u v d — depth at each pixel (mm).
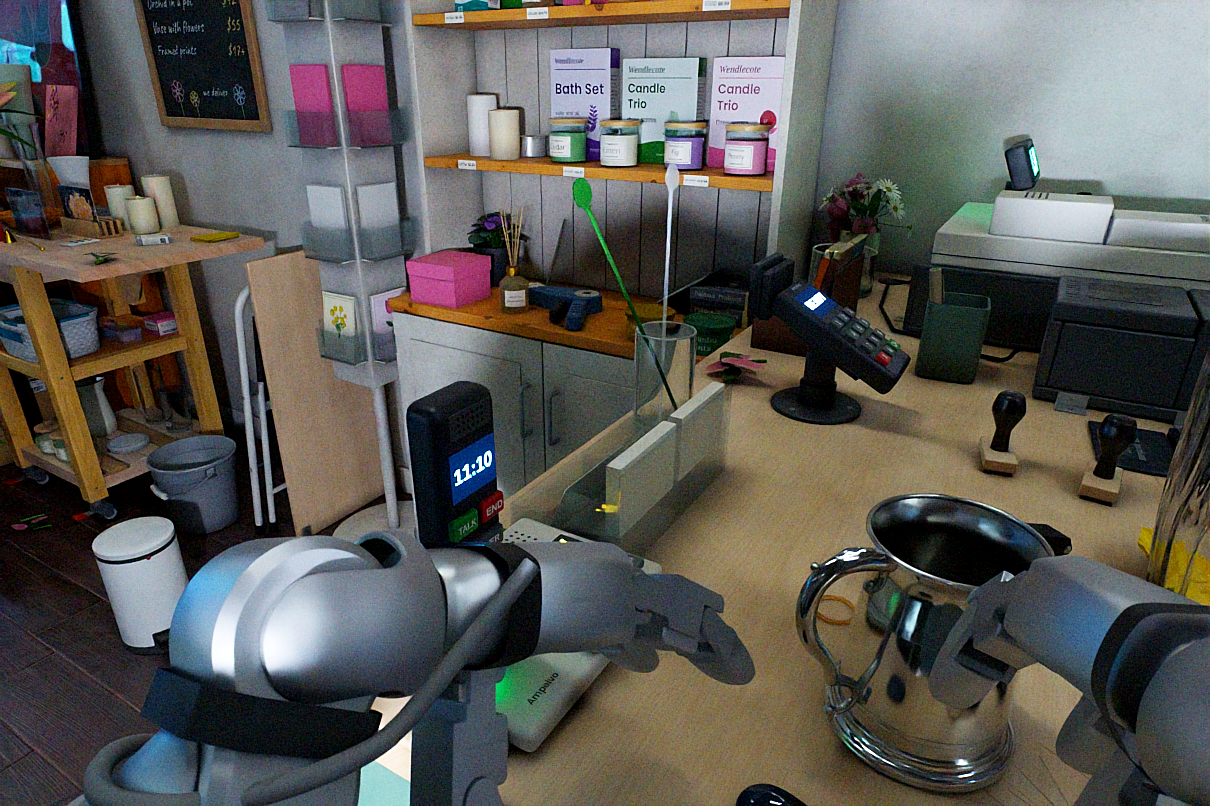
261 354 1978
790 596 529
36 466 2485
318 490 2232
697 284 1547
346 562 221
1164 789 186
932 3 1270
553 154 1554
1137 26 1147
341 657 207
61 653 1791
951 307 877
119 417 2648
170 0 2264
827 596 525
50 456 2370
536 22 1491
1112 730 210
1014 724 424
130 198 2162
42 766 1497
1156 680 193
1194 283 908
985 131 1294
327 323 1919
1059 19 1191
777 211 1305
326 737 202
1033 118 1253
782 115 1244
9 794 1440
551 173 1522
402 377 1781
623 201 1680
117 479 2309
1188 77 1137
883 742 393
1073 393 838
